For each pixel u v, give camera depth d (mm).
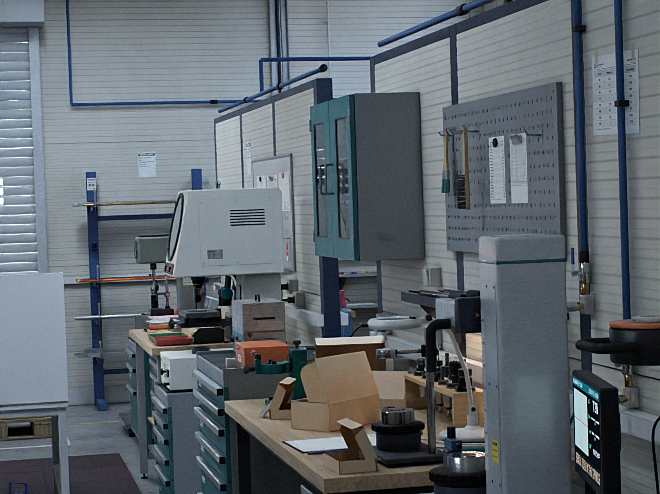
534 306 3350
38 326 7165
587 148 4191
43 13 12156
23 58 12470
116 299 12729
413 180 5757
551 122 4396
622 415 3931
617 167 3999
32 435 10902
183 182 12830
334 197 6000
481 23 5024
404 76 5952
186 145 12829
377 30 13166
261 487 5645
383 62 6253
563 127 4359
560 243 3360
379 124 5724
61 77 12591
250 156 9395
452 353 5485
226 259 7516
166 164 12796
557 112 4352
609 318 4089
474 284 5207
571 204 4321
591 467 3117
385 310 6379
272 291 7673
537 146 4514
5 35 12435
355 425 4047
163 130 12783
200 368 6196
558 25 4363
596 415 3041
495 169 4888
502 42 4831
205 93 12853
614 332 2633
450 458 3739
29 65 12482
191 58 12821
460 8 5309
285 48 12989
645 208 3841
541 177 4492
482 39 5021
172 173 12807
